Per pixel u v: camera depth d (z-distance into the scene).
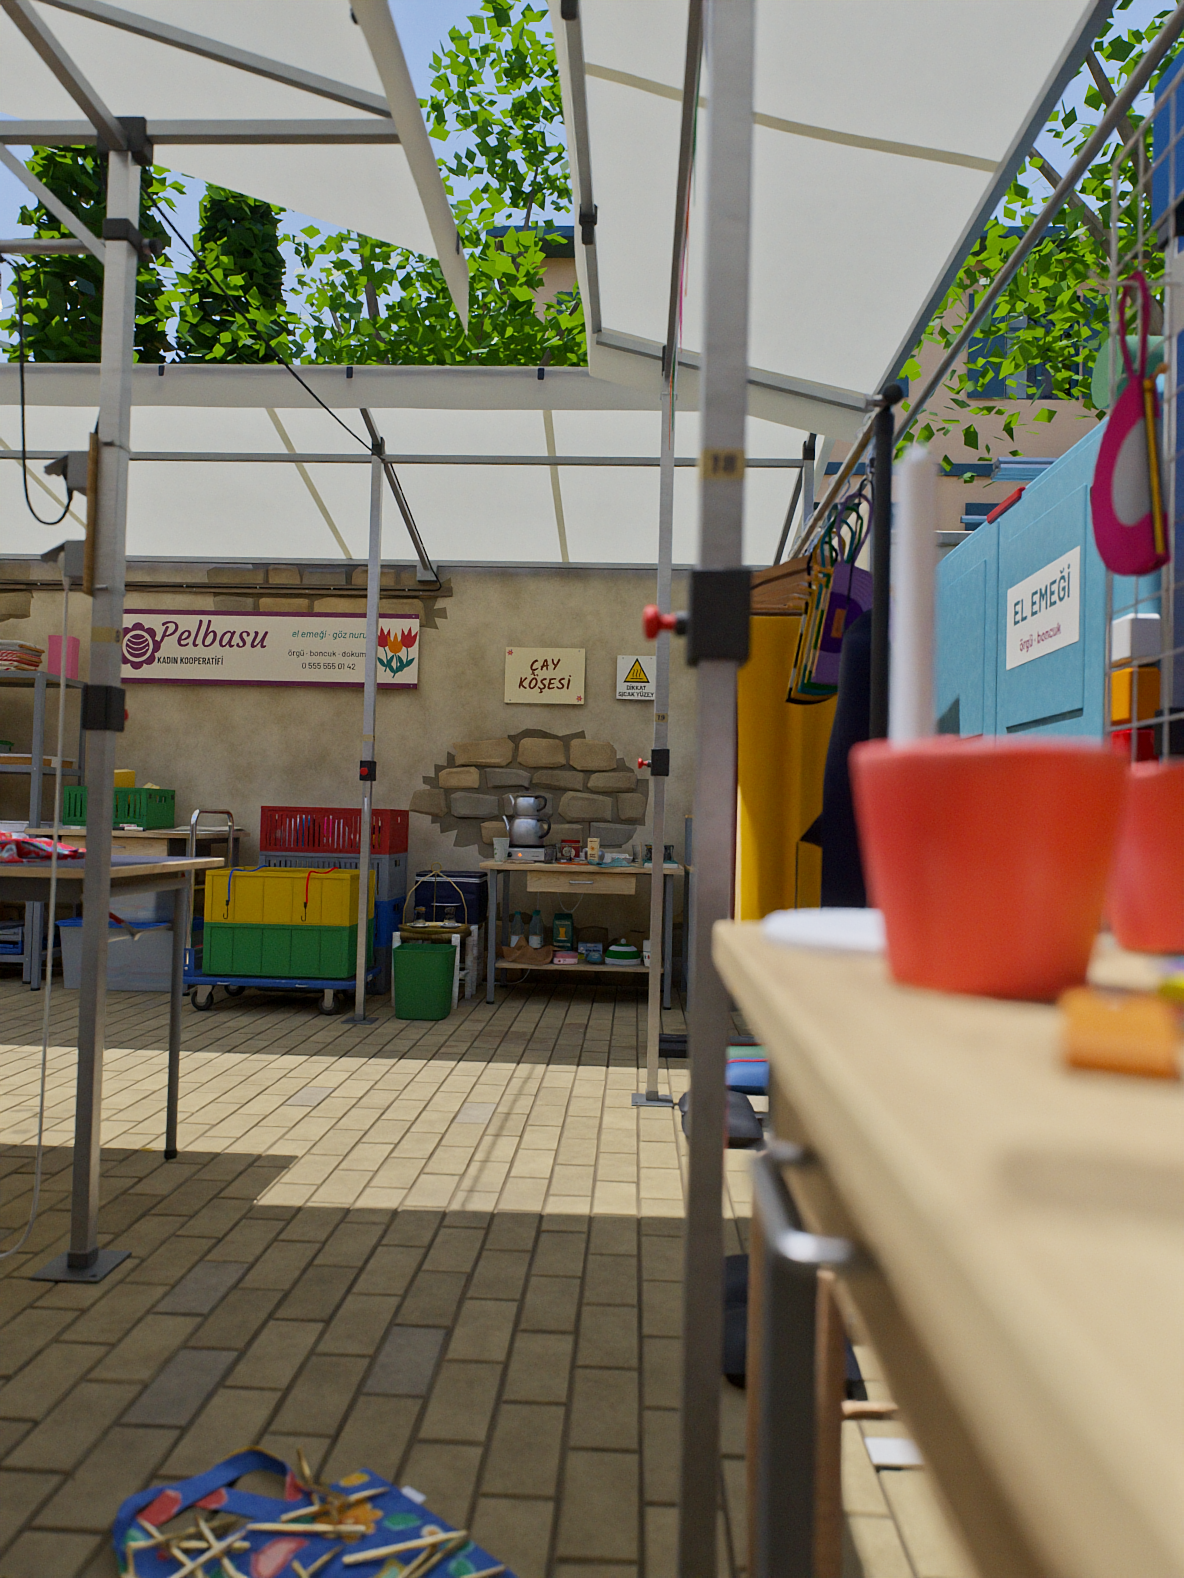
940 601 3.757
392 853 4.747
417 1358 1.542
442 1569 1.093
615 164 2.306
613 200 2.444
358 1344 1.578
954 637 3.579
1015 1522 0.215
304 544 5.022
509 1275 1.831
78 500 4.675
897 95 1.869
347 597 5.214
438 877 4.801
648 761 3.023
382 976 4.659
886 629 1.644
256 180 2.341
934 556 0.565
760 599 2.569
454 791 5.164
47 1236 1.947
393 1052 3.540
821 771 2.423
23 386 1.887
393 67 1.651
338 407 3.735
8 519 4.884
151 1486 1.235
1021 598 2.955
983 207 2.065
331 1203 2.157
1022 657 2.936
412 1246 1.949
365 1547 1.124
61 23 1.999
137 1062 3.308
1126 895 0.538
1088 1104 0.241
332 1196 2.189
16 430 4.180
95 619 1.829
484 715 5.148
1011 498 3.109
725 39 0.896
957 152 1.980
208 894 4.186
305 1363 1.529
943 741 3.678
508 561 5.097
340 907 4.167
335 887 4.170
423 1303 1.717
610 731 5.123
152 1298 1.710
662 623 0.898
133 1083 3.054
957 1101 0.241
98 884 1.820
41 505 4.737
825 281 2.526
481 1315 1.680
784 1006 0.363
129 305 1.860
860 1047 0.298
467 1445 1.339
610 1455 1.317
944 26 1.699
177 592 5.239
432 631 5.177
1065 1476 0.123
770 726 2.418
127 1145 2.486
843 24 1.742
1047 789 0.368
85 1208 1.805
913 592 0.562
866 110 1.921
